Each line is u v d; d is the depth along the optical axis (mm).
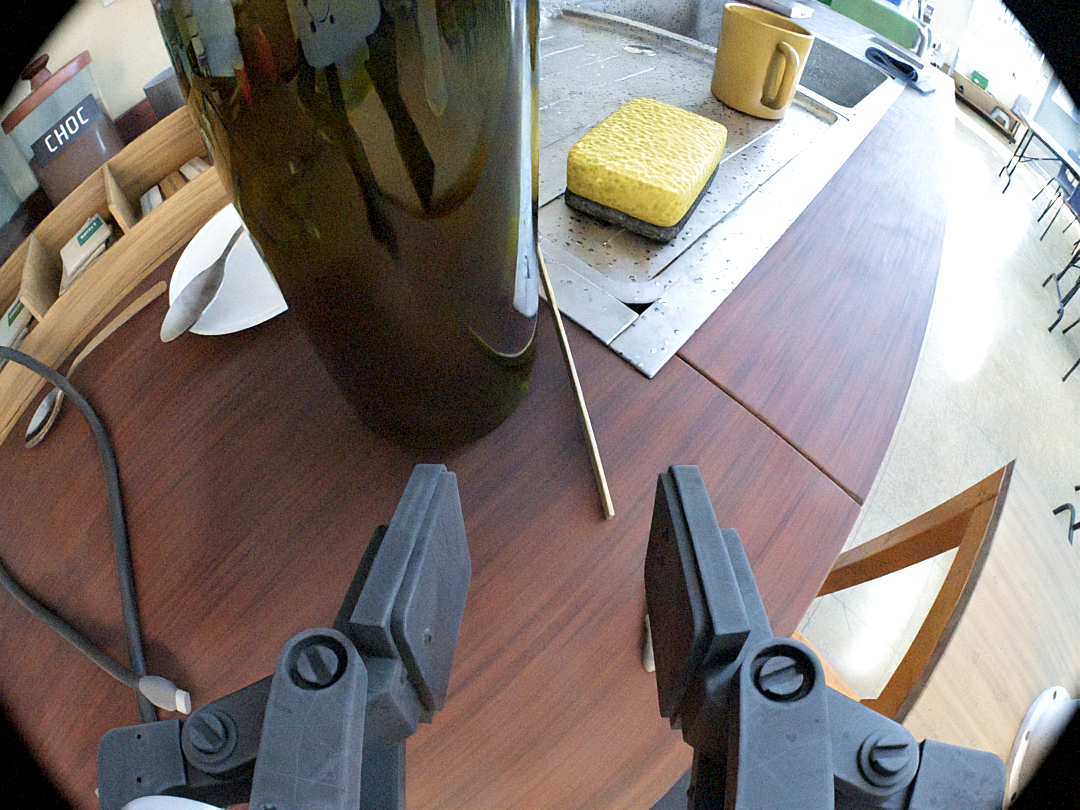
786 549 150
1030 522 236
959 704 179
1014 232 1873
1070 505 844
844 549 991
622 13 540
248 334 195
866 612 908
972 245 1680
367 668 57
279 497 158
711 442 170
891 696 220
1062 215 2403
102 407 175
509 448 169
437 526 77
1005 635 196
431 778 114
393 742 59
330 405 177
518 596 144
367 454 167
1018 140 3181
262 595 140
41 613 113
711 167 239
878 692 802
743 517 156
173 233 220
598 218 247
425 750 118
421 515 75
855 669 841
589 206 242
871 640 871
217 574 142
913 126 365
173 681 119
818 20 644
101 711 104
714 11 623
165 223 211
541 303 201
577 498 160
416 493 80
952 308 1419
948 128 401
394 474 163
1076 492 995
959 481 1062
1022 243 1823
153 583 137
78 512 147
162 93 232
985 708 172
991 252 1683
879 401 179
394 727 58
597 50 392
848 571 517
